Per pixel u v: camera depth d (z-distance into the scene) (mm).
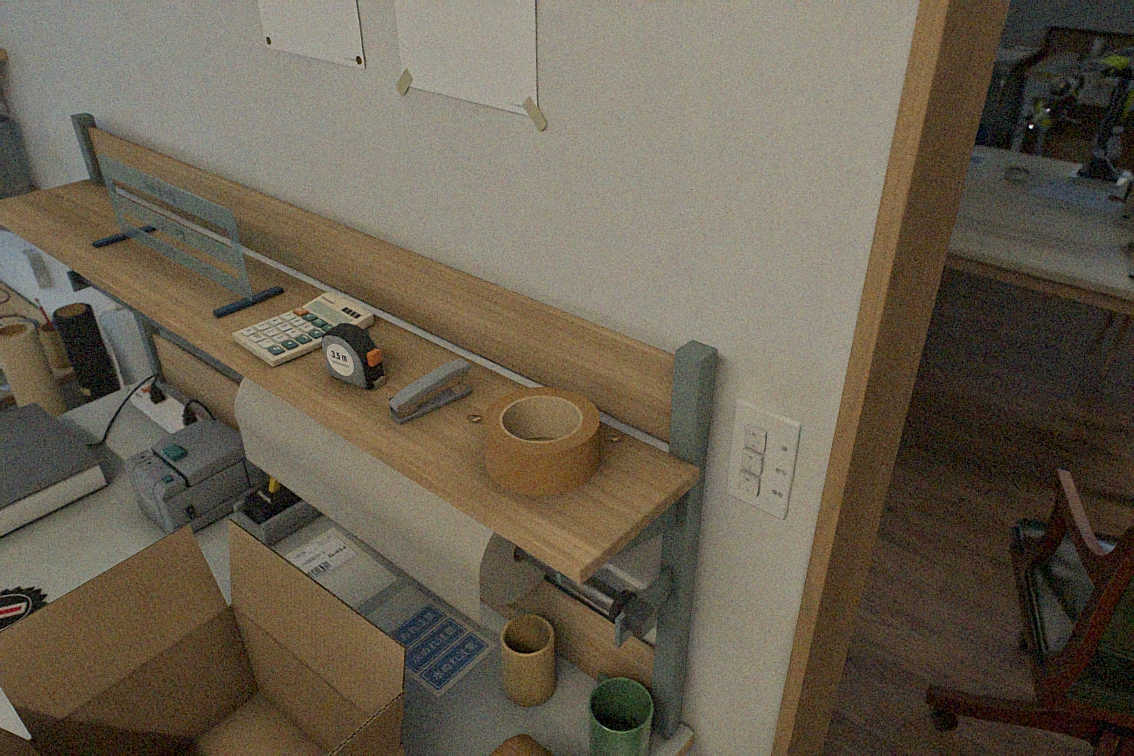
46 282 2217
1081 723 1890
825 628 922
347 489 1055
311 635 944
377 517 1031
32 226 1389
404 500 989
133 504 1480
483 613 1263
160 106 1395
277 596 972
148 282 1204
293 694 1048
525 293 983
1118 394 3309
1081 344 3645
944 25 568
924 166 638
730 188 743
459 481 818
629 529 761
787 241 728
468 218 995
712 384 813
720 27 687
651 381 847
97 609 936
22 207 1465
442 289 1016
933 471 2904
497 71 864
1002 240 2791
